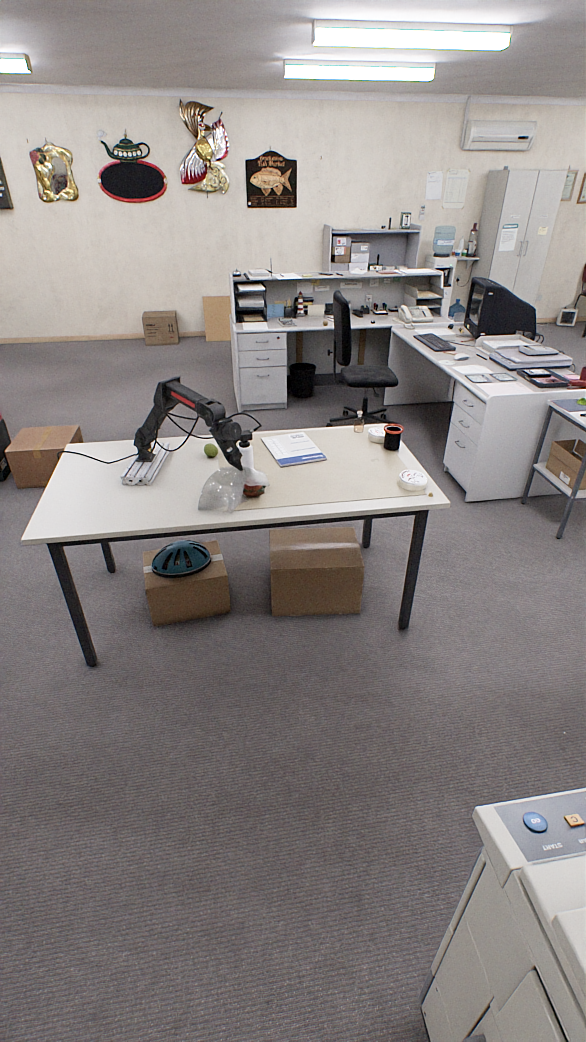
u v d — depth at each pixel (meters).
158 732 2.000
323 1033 1.295
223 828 1.704
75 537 1.832
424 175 6.461
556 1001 0.671
